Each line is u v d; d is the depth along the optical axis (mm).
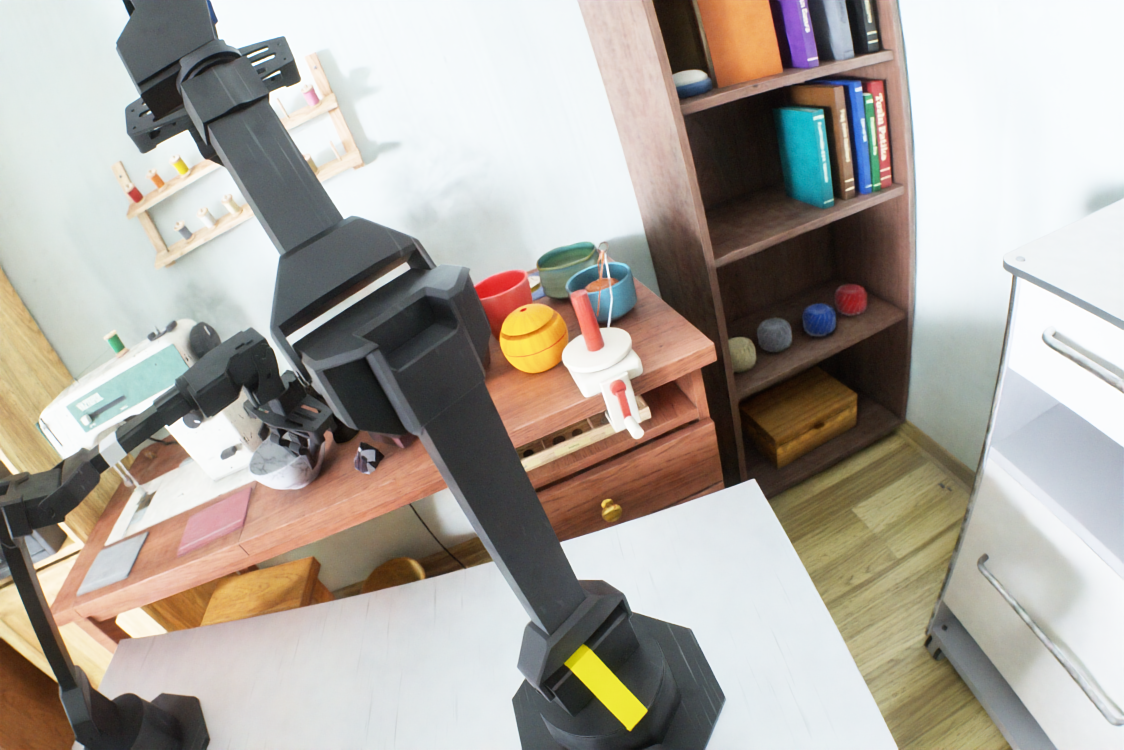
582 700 411
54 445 762
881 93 896
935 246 1002
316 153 985
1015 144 698
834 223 1286
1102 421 384
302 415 685
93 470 466
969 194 851
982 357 976
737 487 660
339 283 284
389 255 300
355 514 770
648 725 402
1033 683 547
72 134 819
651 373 729
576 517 851
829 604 1065
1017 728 611
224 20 816
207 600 1219
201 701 616
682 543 621
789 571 536
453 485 291
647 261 1266
